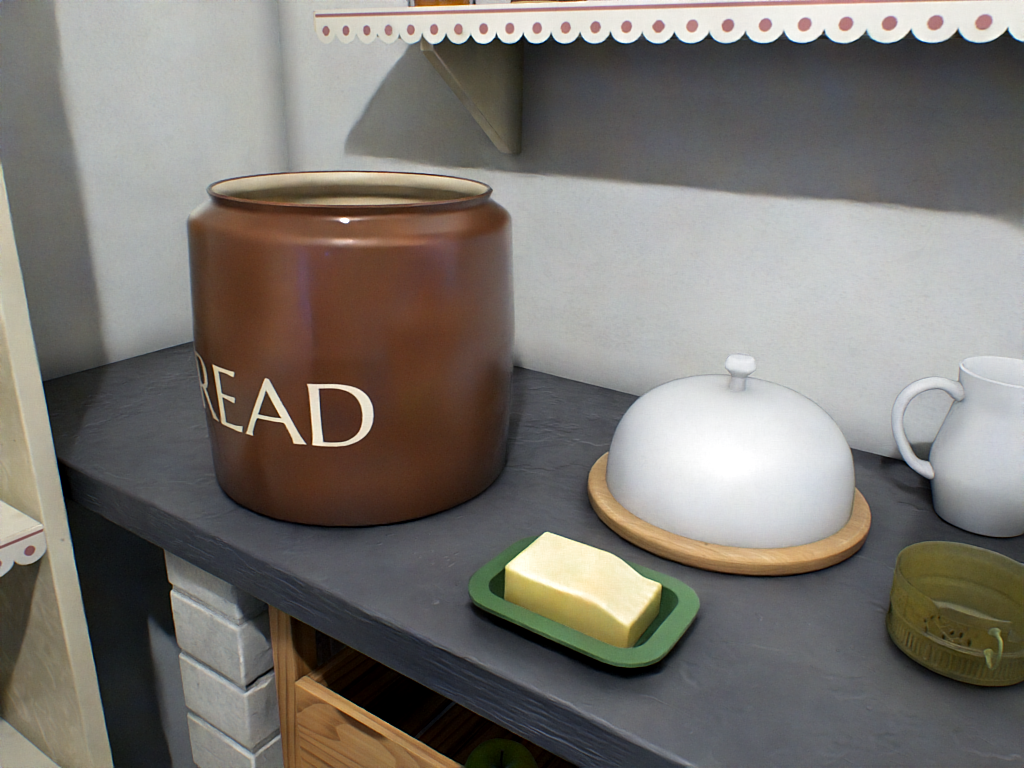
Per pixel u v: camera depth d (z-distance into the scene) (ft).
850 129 2.641
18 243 3.162
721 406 2.281
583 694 1.718
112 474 2.600
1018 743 1.618
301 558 2.175
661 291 3.173
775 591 2.084
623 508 2.349
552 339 3.523
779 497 2.133
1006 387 2.208
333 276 2.054
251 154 3.949
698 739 1.608
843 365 2.860
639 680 1.762
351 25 2.880
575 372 3.503
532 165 3.341
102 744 2.918
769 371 3.017
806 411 2.305
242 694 2.640
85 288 3.418
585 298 3.374
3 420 2.513
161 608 4.090
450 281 2.173
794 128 2.736
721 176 2.918
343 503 2.278
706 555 2.143
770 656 1.847
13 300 2.343
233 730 2.736
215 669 2.717
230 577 2.289
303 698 2.533
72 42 3.166
